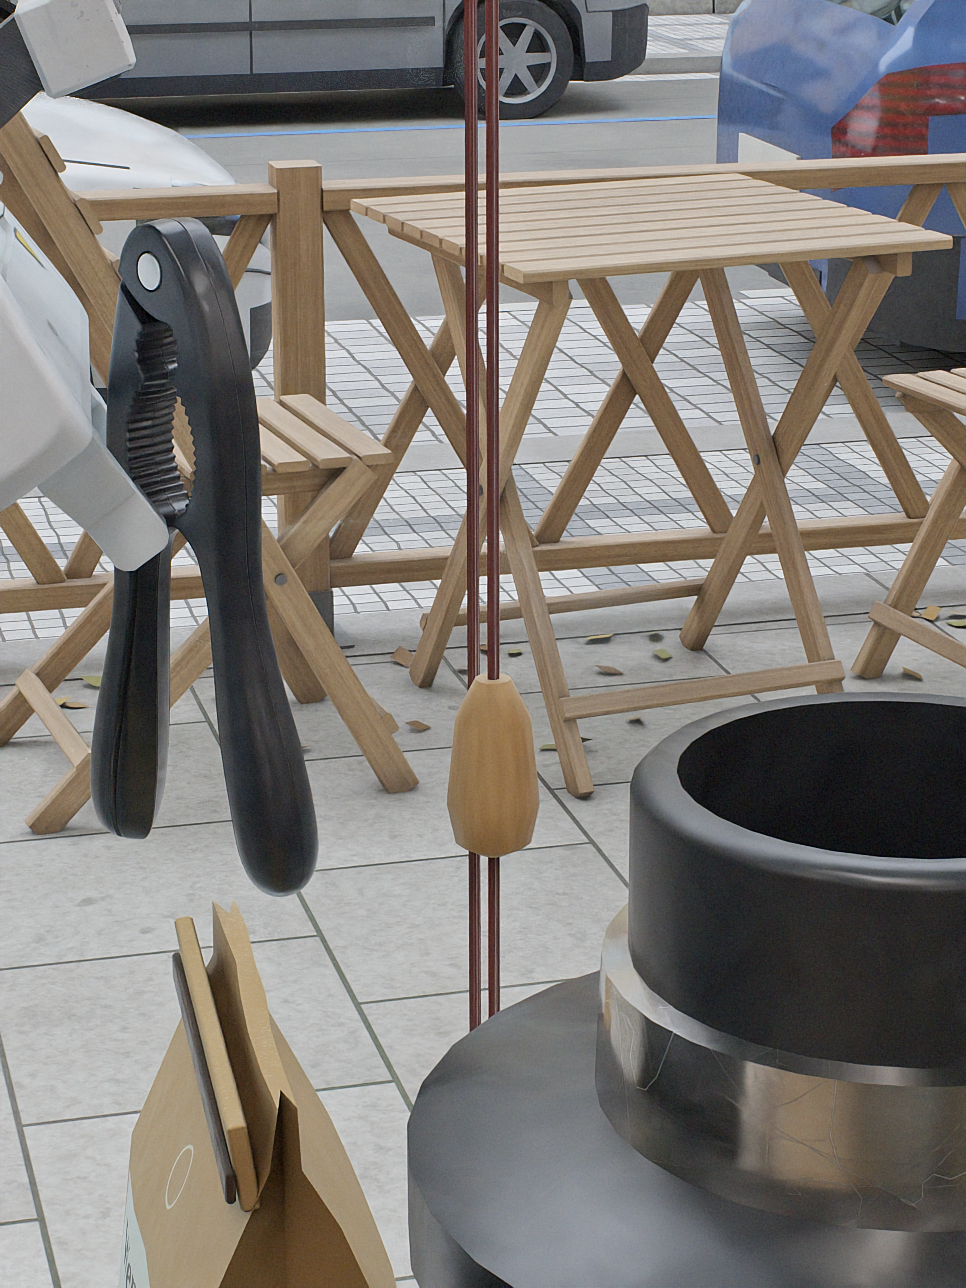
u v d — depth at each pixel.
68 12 0.745
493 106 0.748
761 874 0.490
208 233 0.793
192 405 0.790
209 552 0.800
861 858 0.488
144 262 0.791
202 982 0.727
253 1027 0.693
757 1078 0.495
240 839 0.814
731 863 0.494
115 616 0.840
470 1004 0.851
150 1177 0.744
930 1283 0.480
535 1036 0.571
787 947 0.491
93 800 0.866
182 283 0.782
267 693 0.807
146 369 0.805
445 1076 0.567
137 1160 0.763
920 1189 0.491
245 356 0.790
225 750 0.812
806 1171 0.495
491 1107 0.543
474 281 0.784
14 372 0.714
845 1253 0.488
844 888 0.483
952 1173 0.490
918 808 0.572
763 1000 0.496
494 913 0.818
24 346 0.713
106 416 0.822
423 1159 0.537
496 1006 0.827
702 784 0.551
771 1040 0.498
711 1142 0.504
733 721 0.556
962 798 0.569
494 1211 0.513
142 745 0.853
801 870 0.487
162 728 0.856
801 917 0.488
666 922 0.512
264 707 0.806
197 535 0.803
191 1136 0.725
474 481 0.801
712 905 0.499
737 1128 0.500
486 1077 0.557
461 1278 0.511
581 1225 0.502
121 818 0.863
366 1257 0.685
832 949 0.487
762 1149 0.498
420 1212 0.529
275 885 0.815
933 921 0.482
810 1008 0.492
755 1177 0.500
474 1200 0.518
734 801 0.561
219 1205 0.684
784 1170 0.497
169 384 0.812
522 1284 0.495
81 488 0.789
